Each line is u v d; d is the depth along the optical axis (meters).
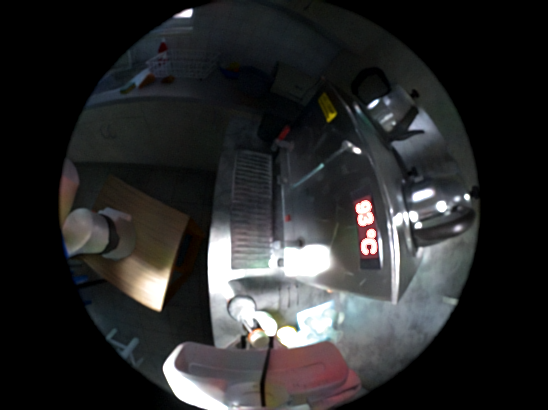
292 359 0.087
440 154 0.184
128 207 0.330
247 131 0.585
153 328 0.622
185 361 0.063
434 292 0.155
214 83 0.549
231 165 0.500
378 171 0.149
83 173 0.577
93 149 0.492
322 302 0.481
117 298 0.548
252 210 0.478
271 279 0.434
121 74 0.304
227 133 0.537
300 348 0.104
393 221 0.125
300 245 0.233
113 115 0.366
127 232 0.282
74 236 0.079
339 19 0.187
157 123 0.585
